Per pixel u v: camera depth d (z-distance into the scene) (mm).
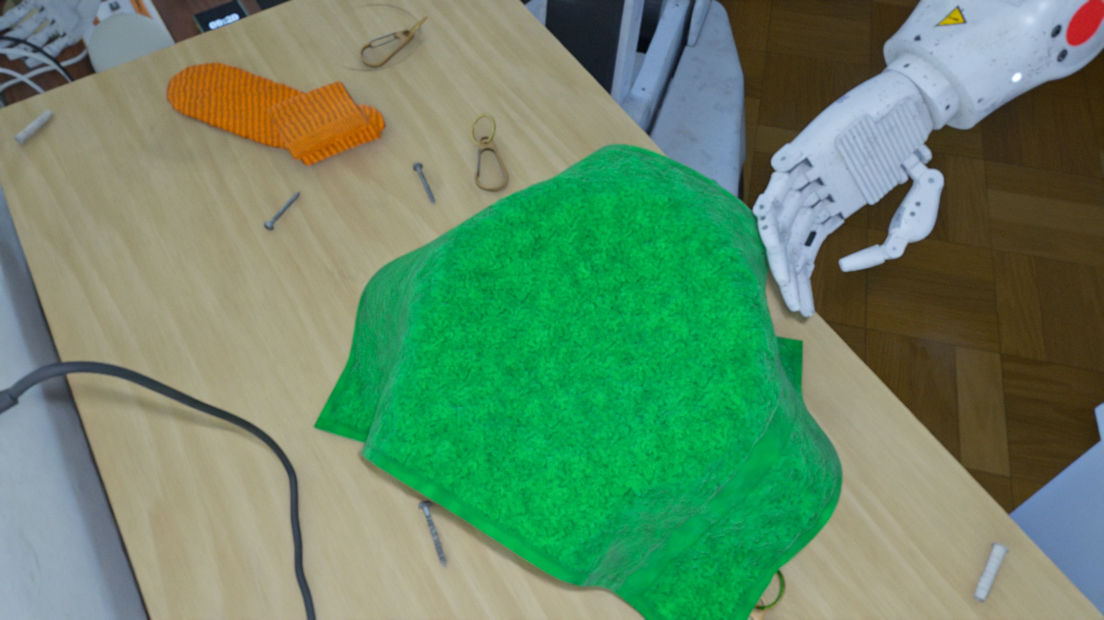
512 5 834
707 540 495
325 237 675
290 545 538
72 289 648
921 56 506
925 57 502
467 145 730
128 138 736
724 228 531
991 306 1551
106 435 581
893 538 539
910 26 519
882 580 525
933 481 560
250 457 572
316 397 596
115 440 579
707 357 487
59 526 520
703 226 528
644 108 1195
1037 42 476
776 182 516
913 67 509
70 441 622
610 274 532
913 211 541
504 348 514
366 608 517
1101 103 1841
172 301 642
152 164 719
